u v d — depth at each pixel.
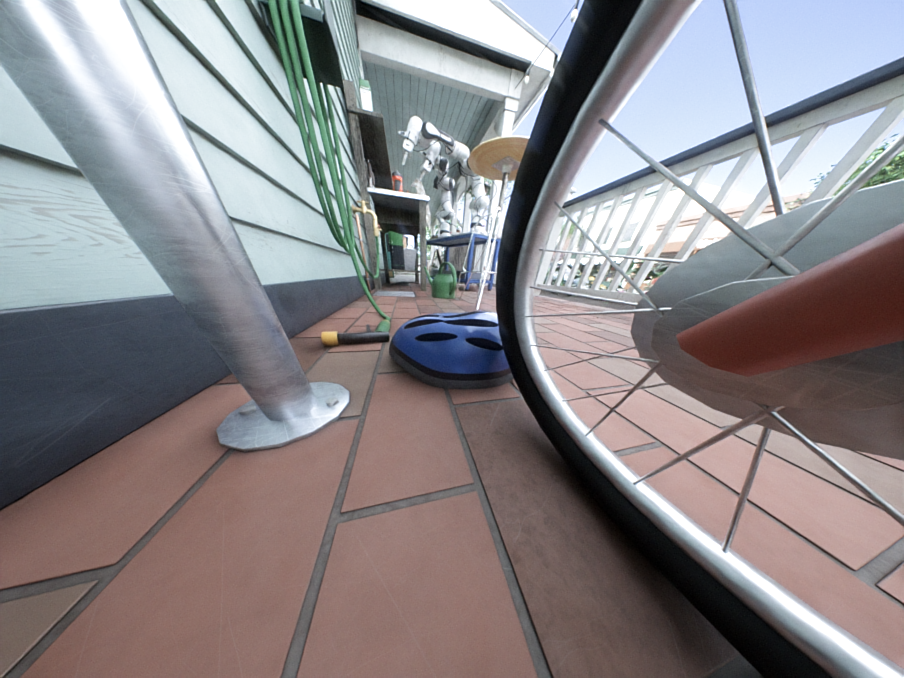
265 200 0.408
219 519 0.128
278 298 0.411
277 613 0.095
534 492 0.155
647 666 0.087
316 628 0.092
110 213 0.191
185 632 0.089
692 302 0.057
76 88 0.082
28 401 0.137
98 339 0.170
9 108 0.141
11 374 0.132
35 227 0.150
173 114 0.102
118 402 0.179
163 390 0.212
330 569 0.110
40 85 0.079
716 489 0.165
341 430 0.204
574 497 0.153
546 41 1.781
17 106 0.144
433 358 0.273
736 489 0.166
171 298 0.224
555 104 0.098
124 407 0.182
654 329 0.068
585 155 0.109
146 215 0.105
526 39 1.758
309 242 0.602
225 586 0.102
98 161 0.092
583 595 0.106
